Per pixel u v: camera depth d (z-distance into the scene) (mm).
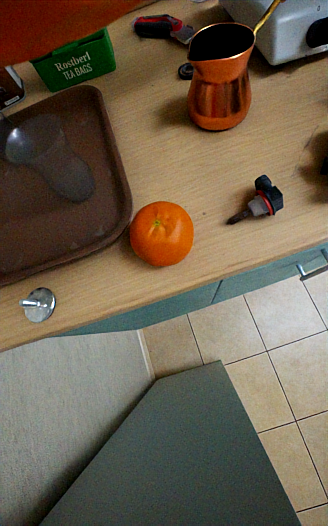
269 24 248
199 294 472
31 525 256
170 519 208
